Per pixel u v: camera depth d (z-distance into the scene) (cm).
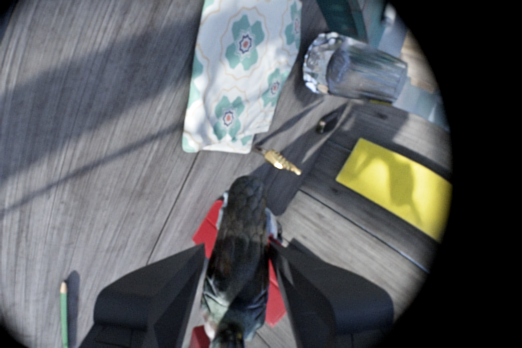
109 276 24.9
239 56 19.9
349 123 46.2
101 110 15.6
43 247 17.7
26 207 15.3
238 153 28.9
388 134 40.8
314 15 24.8
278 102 28.9
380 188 38.8
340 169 46.7
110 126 16.6
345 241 44.2
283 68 24.5
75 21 11.8
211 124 21.4
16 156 13.3
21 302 18.6
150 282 7.8
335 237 45.7
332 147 48.3
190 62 18.1
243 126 25.1
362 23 34.7
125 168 19.2
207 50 17.1
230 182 31.2
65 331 23.6
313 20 25.1
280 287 11.0
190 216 29.1
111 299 6.7
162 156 21.2
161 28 15.2
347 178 43.1
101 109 15.5
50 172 15.3
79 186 17.3
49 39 11.5
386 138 41.0
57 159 15.2
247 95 23.2
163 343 8.6
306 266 8.6
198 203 28.8
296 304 9.4
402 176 36.4
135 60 15.3
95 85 14.5
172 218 26.9
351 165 42.8
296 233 51.7
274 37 21.1
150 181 21.8
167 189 23.9
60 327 23.8
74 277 21.5
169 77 17.6
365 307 5.4
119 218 21.6
